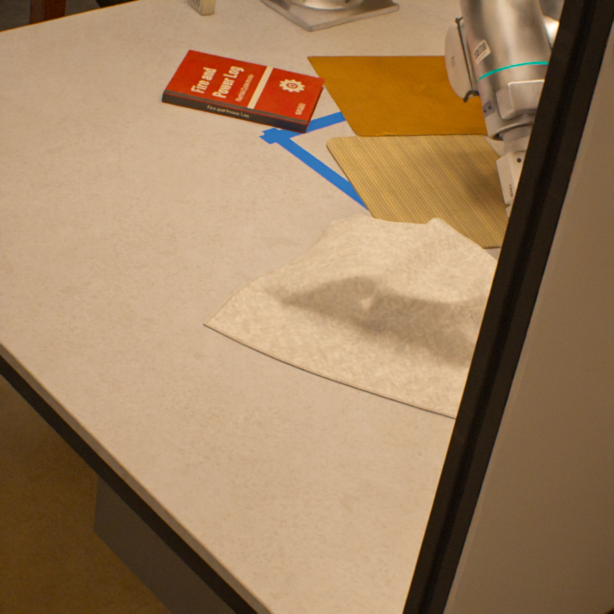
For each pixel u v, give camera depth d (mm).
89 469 2385
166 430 1592
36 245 1827
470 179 2102
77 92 2146
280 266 1851
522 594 1290
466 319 1745
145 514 1554
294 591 1433
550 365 1087
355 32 2440
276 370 1702
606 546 1367
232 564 1449
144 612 2160
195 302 1782
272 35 2385
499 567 1223
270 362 1712
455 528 1169
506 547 1210
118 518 2201
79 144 2032
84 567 2213
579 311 1073
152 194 1957
